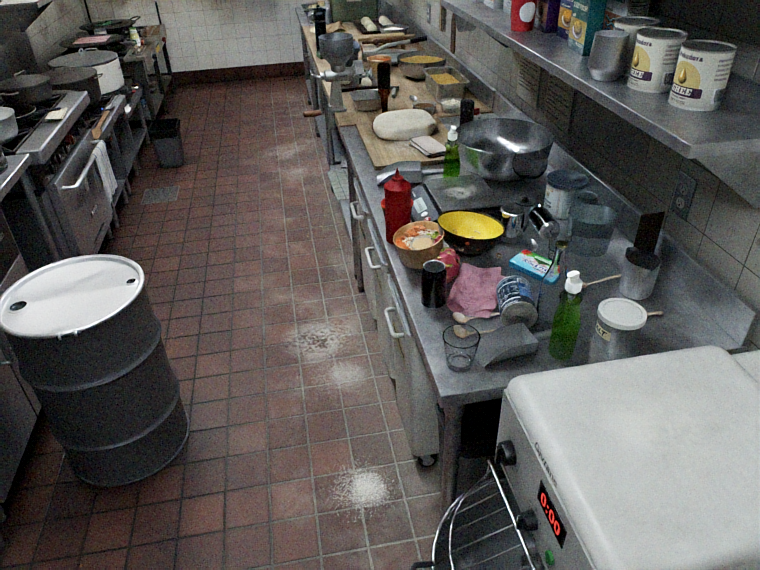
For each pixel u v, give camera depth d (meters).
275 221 3.842
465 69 3.091
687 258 1.521
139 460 2.147
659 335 1.414
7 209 2.655
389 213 1.745
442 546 1.297
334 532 1.993
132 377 1.980
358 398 2.508
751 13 1.239
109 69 4.330
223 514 2.064
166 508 2.089
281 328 2.918
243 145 4.981
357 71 2.740
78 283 2.013
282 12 6.337
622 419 1.007
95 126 3.700
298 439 2.333
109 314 1.827
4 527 2.042
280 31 6.441
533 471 1.011
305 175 4.428
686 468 0.920
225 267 3.400
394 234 1.707
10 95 2.925
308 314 3.006
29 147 2.563
